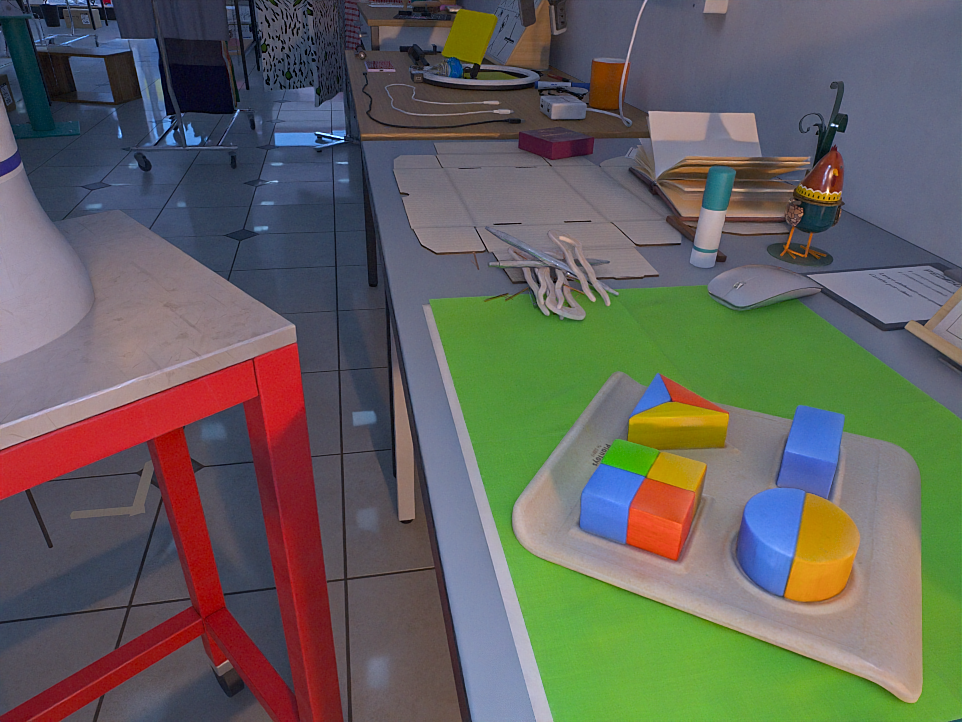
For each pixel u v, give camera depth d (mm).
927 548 352
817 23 892
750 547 306
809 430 367
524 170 961
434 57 2058
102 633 1206
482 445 414
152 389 452
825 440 359
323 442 1700
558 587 322
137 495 1512
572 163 1004
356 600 1287
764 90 1012
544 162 1003
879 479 367
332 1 3814
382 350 2108
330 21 3818
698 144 894
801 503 317
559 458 375
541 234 736
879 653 273
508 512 365
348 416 1800
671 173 841
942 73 714
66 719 1070
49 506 1474
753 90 1039
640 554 324
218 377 486
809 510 313
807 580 290
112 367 453
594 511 332
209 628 995
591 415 411
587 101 1483
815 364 515
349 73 1722
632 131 1230
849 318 589
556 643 296
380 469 1618
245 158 4015
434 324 552
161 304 535
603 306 590
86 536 1403
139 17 3568
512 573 329
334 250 2811
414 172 933
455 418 440
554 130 1076
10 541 1384
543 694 276
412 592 1307
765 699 276
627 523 325
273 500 581
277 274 2581
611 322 564
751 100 1046
